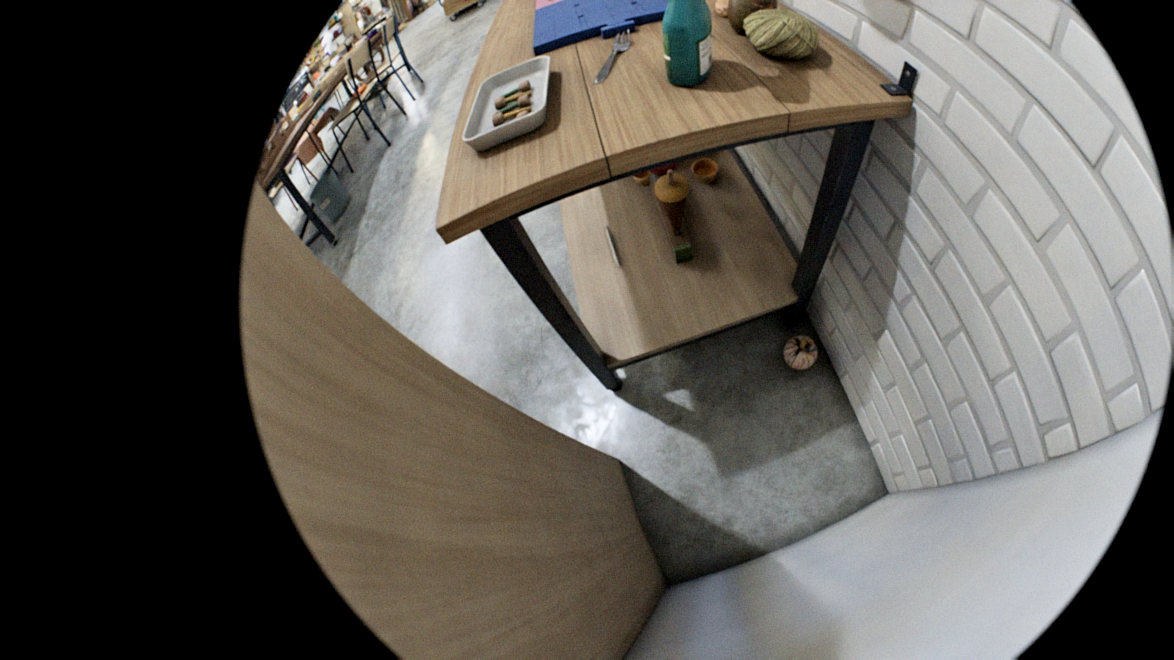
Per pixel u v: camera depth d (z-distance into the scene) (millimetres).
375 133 1843
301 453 79
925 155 448
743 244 984
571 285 1150
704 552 805
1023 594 122
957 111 352
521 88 415
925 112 411
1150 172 106
